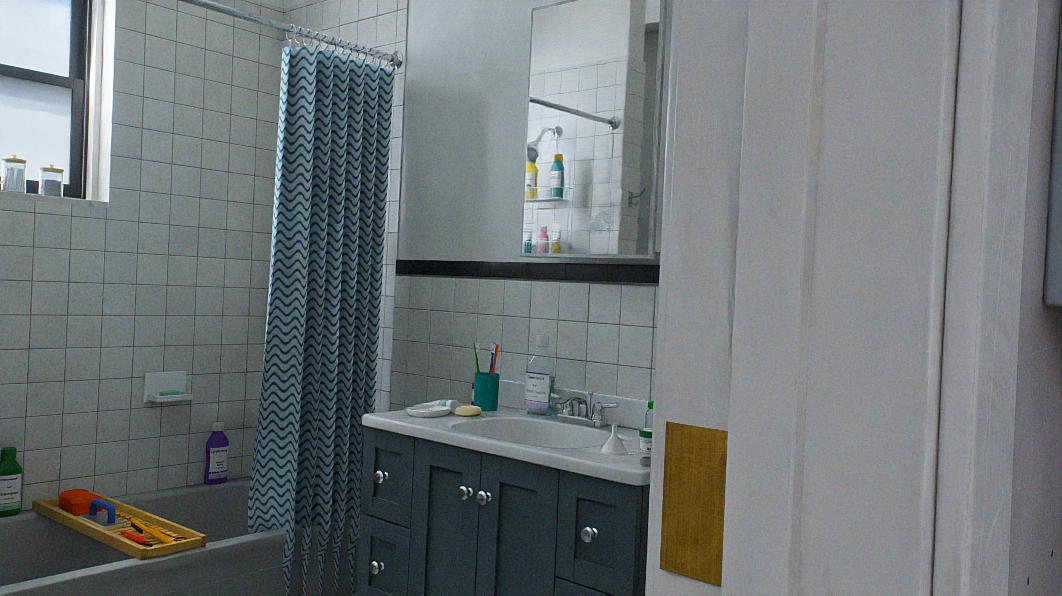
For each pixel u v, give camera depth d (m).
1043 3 0.451
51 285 2.924
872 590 0.355
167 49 3.183
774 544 0.370
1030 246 0.455
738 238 0.384
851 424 0.362
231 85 3.373
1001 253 0.363
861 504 0.358
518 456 1.998
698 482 0.406
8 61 2.981
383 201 2.958
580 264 2.496
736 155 0.399
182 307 3.259
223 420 3.399
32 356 2.891
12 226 2.833
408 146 3.017
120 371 3.101
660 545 0.421
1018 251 0.382
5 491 2.797
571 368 2.512
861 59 0.363
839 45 0.369
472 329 2.780
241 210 3.420
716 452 0.401
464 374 2.799
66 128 3.087
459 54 2.860
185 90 3.237
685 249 0.415
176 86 3.211
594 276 2.461
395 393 3.020
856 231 0.362
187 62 3.239
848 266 0.364
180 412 3.270
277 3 3.513
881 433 0.354
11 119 2.960
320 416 2.836
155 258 3.177
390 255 3.056
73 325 2.980
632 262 2.389
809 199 0.367
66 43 3.112
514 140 2.690
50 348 2.932
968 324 0.345
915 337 0.346
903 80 0.352
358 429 2.923
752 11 0.382
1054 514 0.519
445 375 2.857
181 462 3.281
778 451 0.369
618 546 1.824
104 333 3.055
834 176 0.369
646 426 2.313
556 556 1.933
